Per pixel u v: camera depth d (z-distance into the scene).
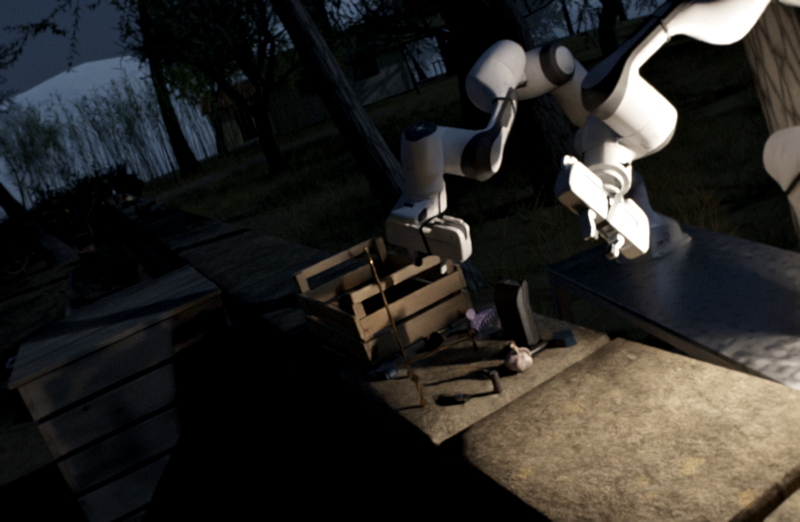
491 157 1.442
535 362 1.435
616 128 1.192
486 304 1.829
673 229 1.965
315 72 3.910
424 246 1.542
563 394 1.279
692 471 0.958
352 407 1.815
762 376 1.244
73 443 2.477
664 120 1.169
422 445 1.335
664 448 1.029
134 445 2.574
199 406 2.665
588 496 0.988
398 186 3.984
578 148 1.971
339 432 2.197
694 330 1.483
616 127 1.188
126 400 2.544
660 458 1.011
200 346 3.407
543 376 1.384
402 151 1.432
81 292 4.797
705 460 0.969
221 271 3.388
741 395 1.081
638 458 1.029
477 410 1.334
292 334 2.120
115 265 4.992
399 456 1.715
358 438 1.991
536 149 5.333
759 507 0.859
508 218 5.028
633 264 1.948
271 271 3.009
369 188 8.332
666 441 1.043
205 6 13.672
